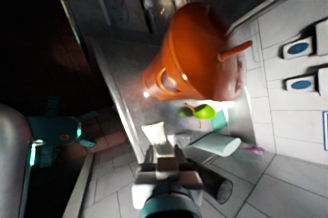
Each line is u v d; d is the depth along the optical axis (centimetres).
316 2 34.0
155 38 44.1
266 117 55.2
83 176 67.0
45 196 87.6
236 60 23.0
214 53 19.0
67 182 94.9
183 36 16.6
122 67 36.9
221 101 22.8
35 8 86.5
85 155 102.2
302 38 38.3
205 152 60.0
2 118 18.2
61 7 94.9
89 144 84.6
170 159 15.5
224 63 20.5
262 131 58.9
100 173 68.5
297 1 36.6
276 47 44.1
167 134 46.4
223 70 20.6
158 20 61.0
